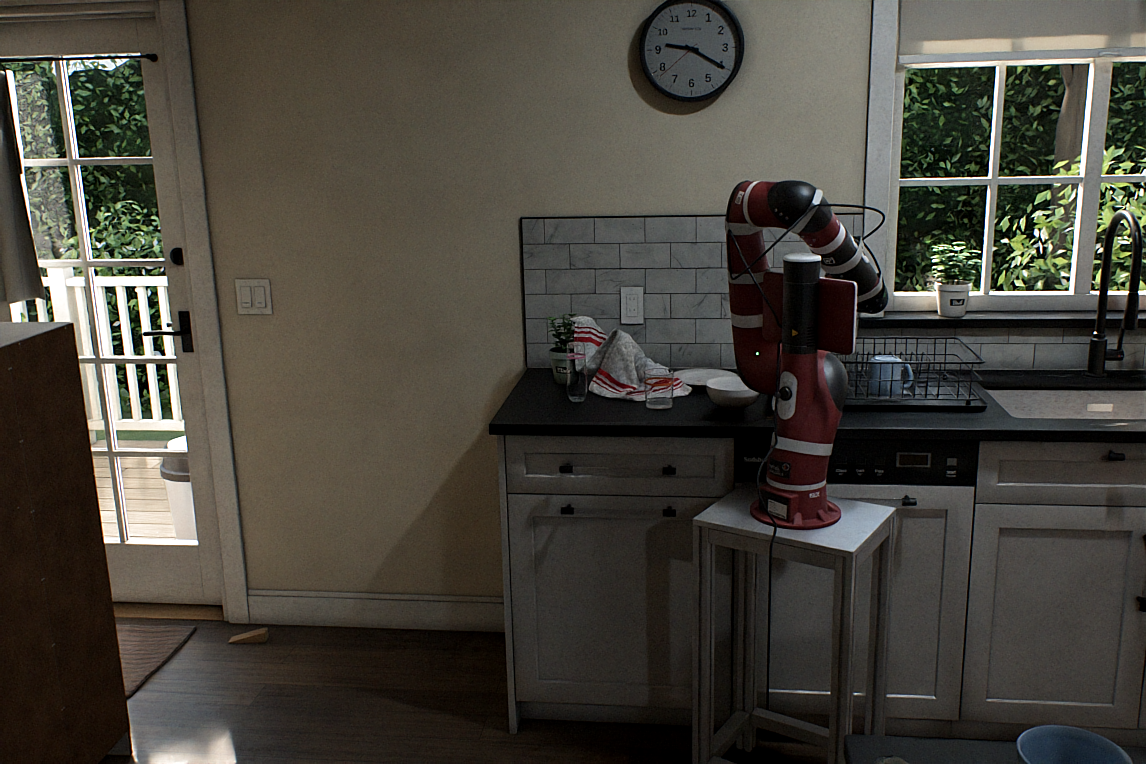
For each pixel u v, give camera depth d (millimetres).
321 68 3226
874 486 2707
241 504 3617
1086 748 1257
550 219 3246
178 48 3246
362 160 3279
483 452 3465
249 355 3481
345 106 3245
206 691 3275
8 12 3298
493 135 3213
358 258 3357
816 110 3084
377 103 3231
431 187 3274
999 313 3214
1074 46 3026
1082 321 3109
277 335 3453
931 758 1305
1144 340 3123
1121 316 3123
